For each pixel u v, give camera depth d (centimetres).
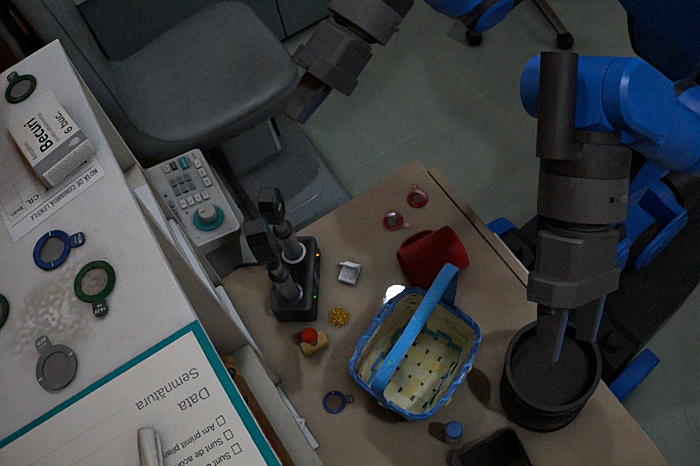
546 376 96.8
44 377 50.0
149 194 85.1
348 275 121.1
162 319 51.7
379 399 95.7
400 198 127.6
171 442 46.3
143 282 53.5
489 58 239.8
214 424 46.7
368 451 105.3
